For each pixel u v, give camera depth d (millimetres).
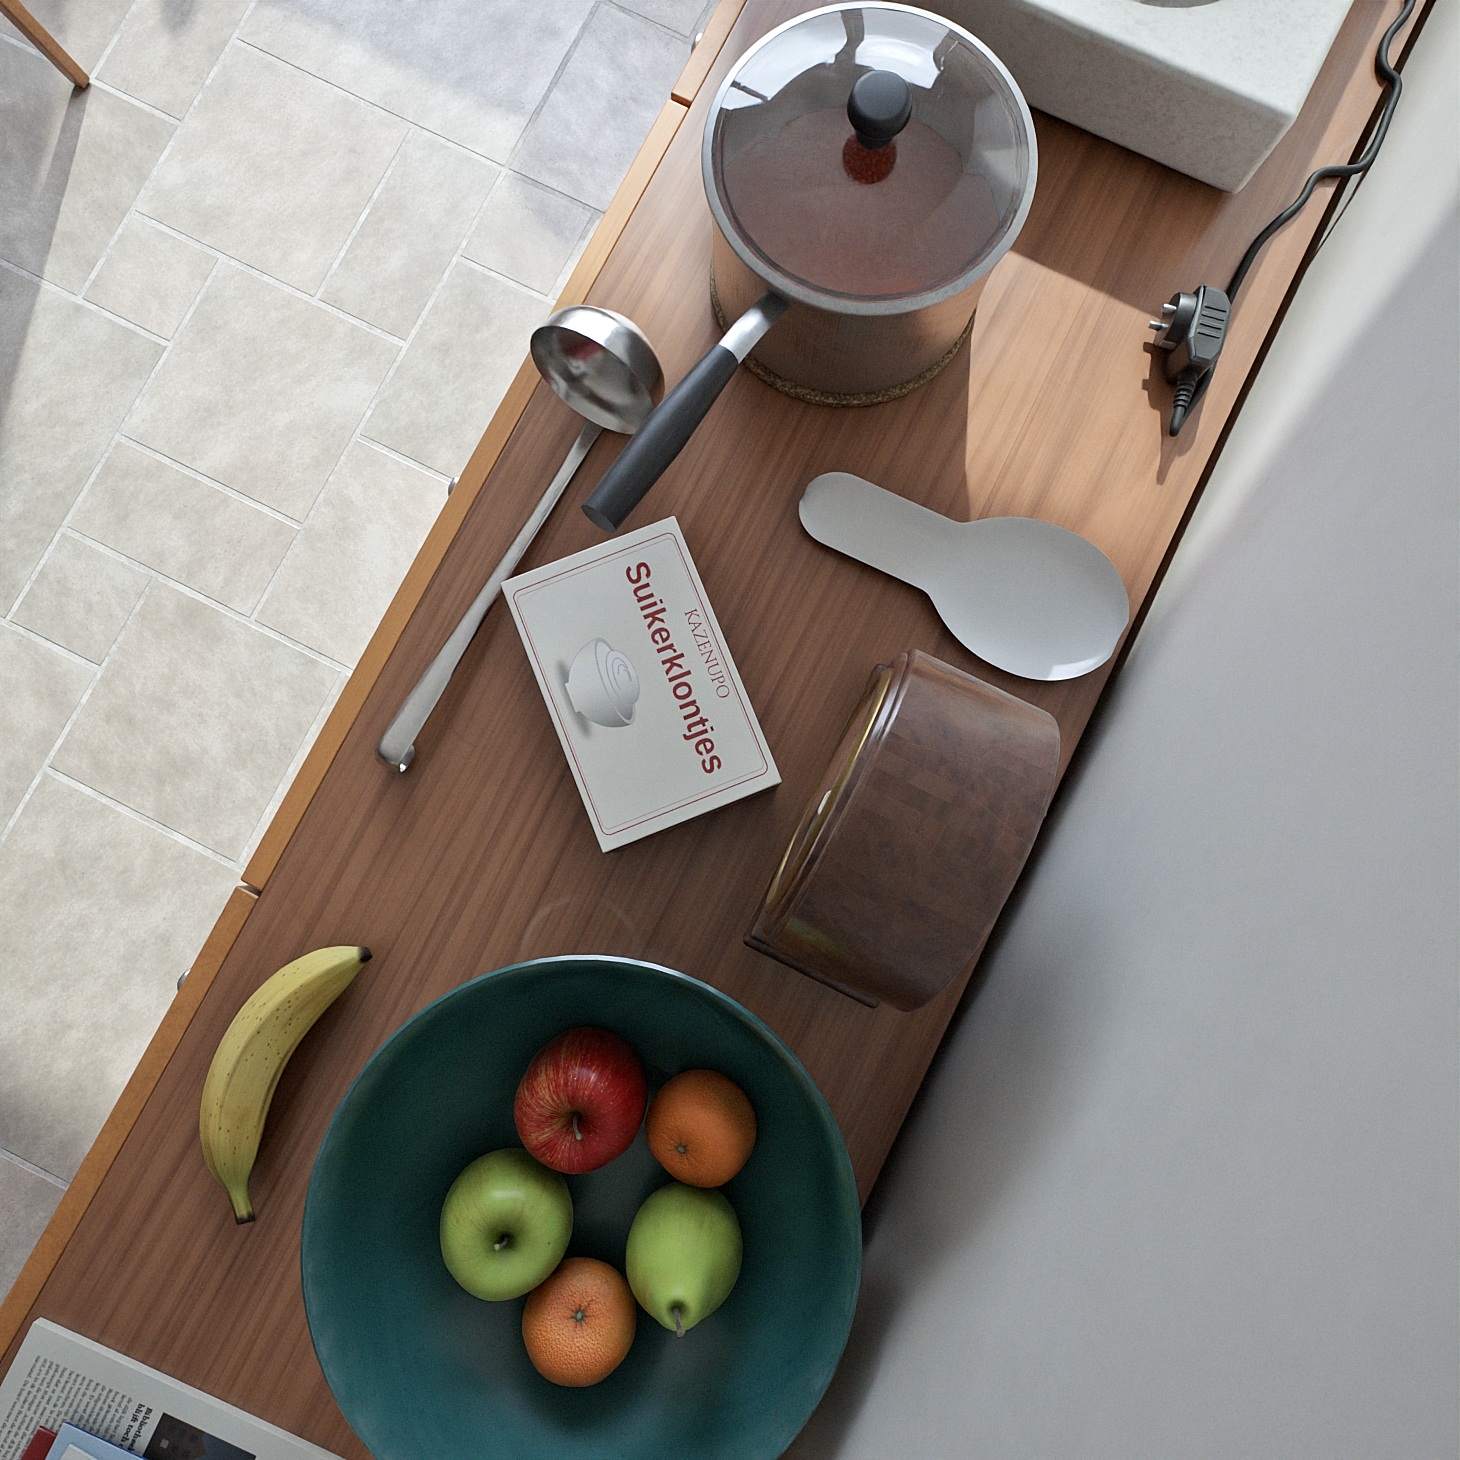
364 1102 491
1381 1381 212
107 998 1364
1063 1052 440
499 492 615
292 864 589
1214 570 551
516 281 1483
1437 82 592
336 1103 573
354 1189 503
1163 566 650
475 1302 536
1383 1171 236
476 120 1513
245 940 584
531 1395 518
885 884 390
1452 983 243
